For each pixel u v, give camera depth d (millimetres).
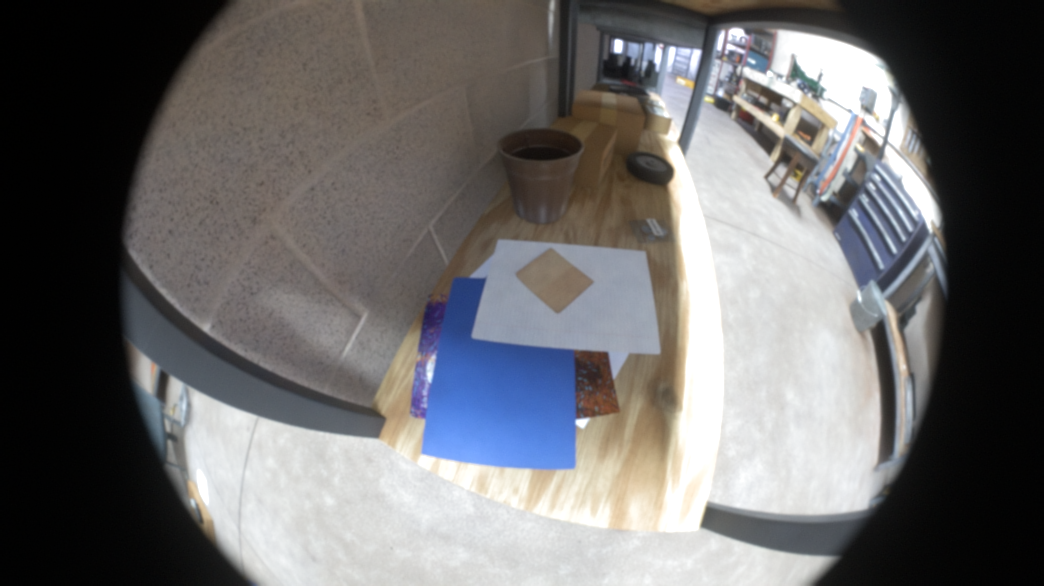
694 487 216
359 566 239
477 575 294
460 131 420
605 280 419
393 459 471
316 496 351
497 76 461
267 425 442
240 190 104
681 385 308
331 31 107
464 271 440
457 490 440
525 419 294
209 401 382
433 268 474
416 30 209
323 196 205
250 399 93
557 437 279
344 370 284
